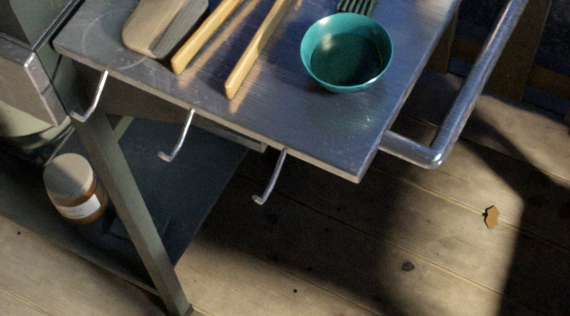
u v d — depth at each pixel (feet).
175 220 5.188
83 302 5.424
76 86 3.155
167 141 5.464
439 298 5.293
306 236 5.551
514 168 5.699
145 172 5.363
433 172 5.721
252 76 2.752
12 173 5.419
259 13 2.875
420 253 5.444
